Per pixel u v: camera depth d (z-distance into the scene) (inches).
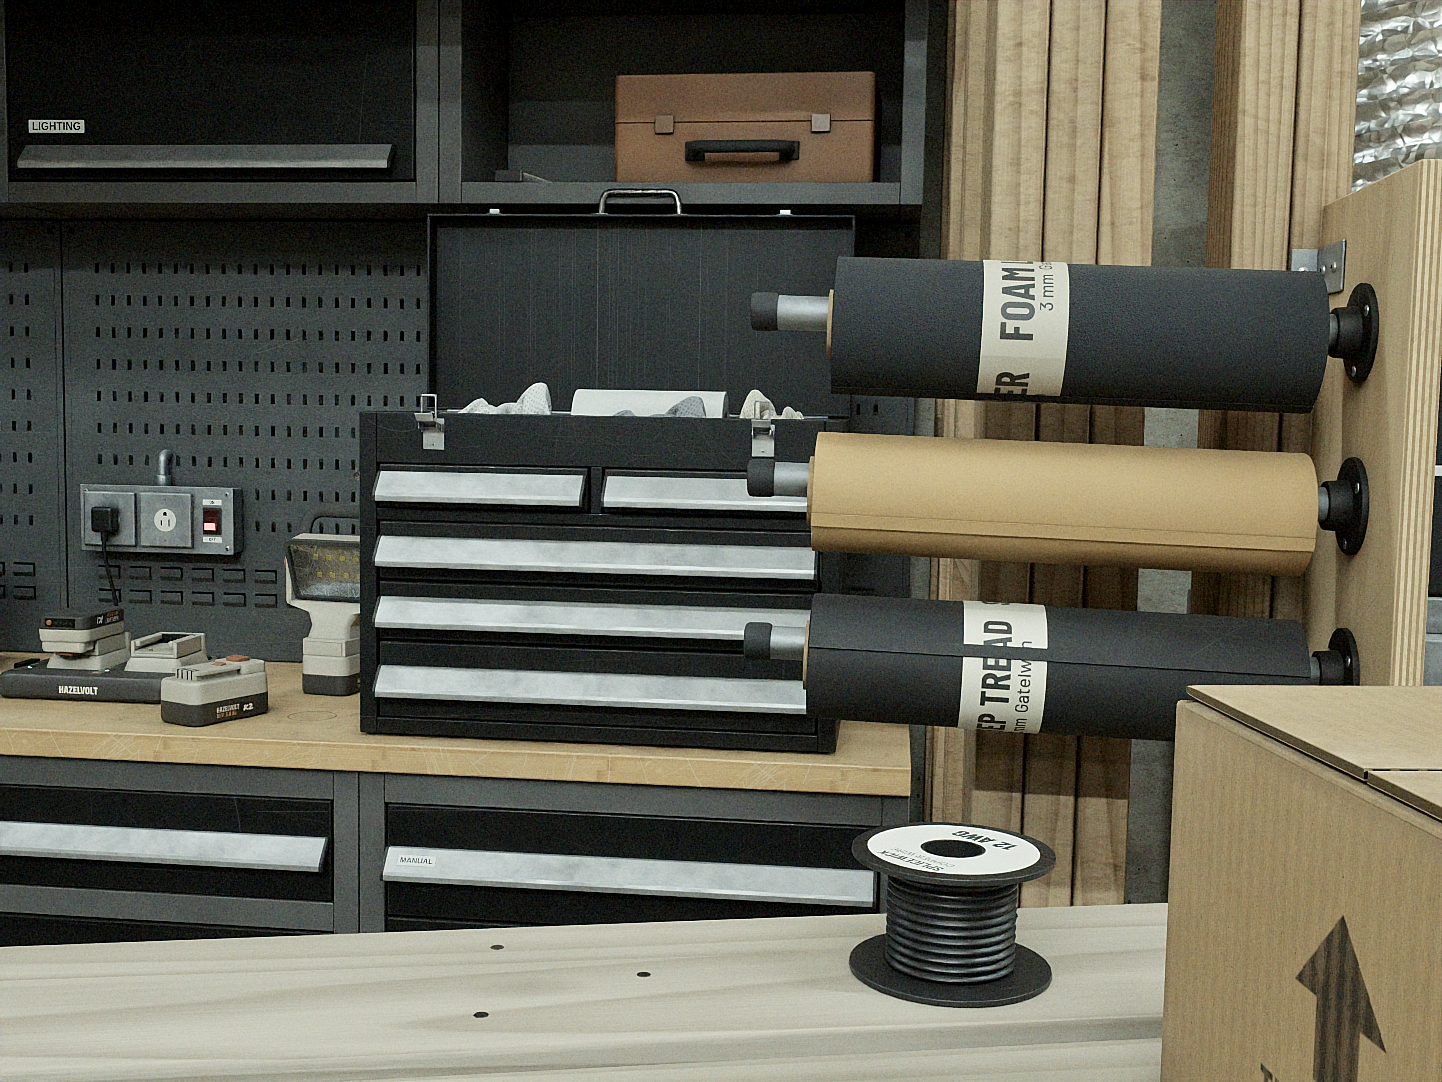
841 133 81.51
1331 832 16.25
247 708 78.19
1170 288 35.52
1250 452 36.58
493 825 73.01
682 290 83.00
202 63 84.70
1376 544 34.92
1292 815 17.17
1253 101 40.13
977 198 59.53
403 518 73.46
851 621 37.18
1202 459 36.23
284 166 83.46
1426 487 33.27
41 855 74.60
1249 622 36.80
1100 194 40.87
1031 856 26.35
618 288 83.39
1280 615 41.13
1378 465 34.93
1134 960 27.54
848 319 36.05
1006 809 42.41
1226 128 41.48
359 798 73.82
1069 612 37.26
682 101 82.64
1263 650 36.02
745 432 71.21
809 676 37.00
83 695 81.47
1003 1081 22.45
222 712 76.84
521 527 72.87
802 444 70.95
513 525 72.92
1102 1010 25.20
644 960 27.10
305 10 83.78
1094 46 40.48
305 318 93.07
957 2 74.22
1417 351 33.06
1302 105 40.00
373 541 73.70
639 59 91.94
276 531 94.40
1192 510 35.69
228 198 85.11
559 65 92.53
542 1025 24.18
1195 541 35.84
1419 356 33.07
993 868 25.61
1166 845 92.79
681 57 91.64
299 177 84.59
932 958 25.86
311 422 93.57
